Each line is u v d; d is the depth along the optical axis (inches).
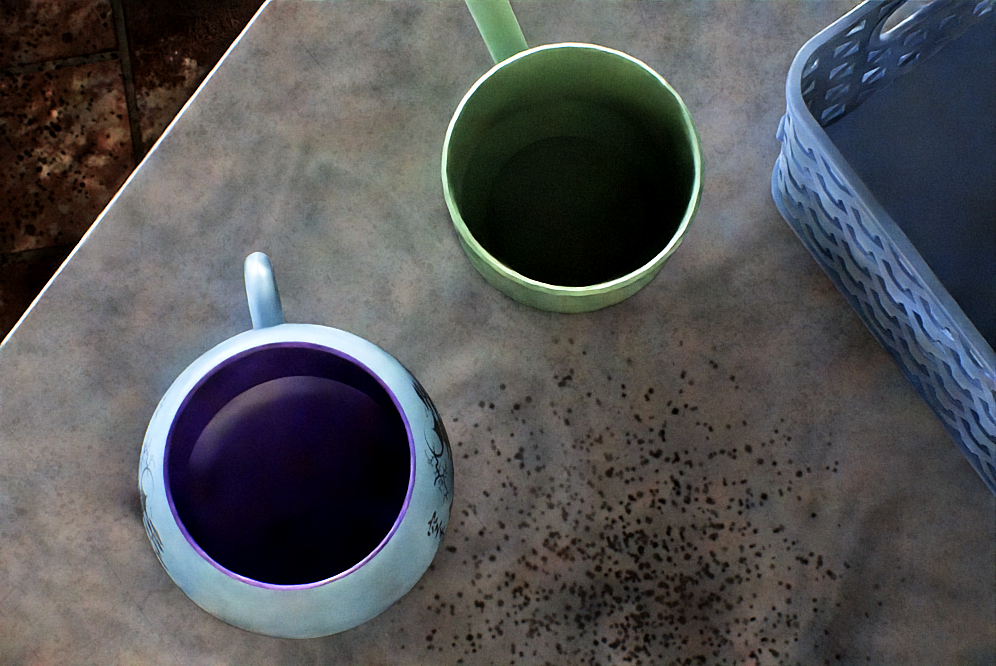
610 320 37.52
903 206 37.69
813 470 37.07
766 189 37.98
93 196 73.74
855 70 36.13
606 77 36.56
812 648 36.51
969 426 36.98
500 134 37.57
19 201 73.68
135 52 74.72
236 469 36.75
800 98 33.56
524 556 36.75
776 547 36.82
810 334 37.51
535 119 37.70
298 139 38.06
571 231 37.68
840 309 37.59
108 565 36.65
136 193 37.85
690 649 36.48
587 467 37.04
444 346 37.40
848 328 37.53
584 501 36.93
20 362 37.28
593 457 37.07
